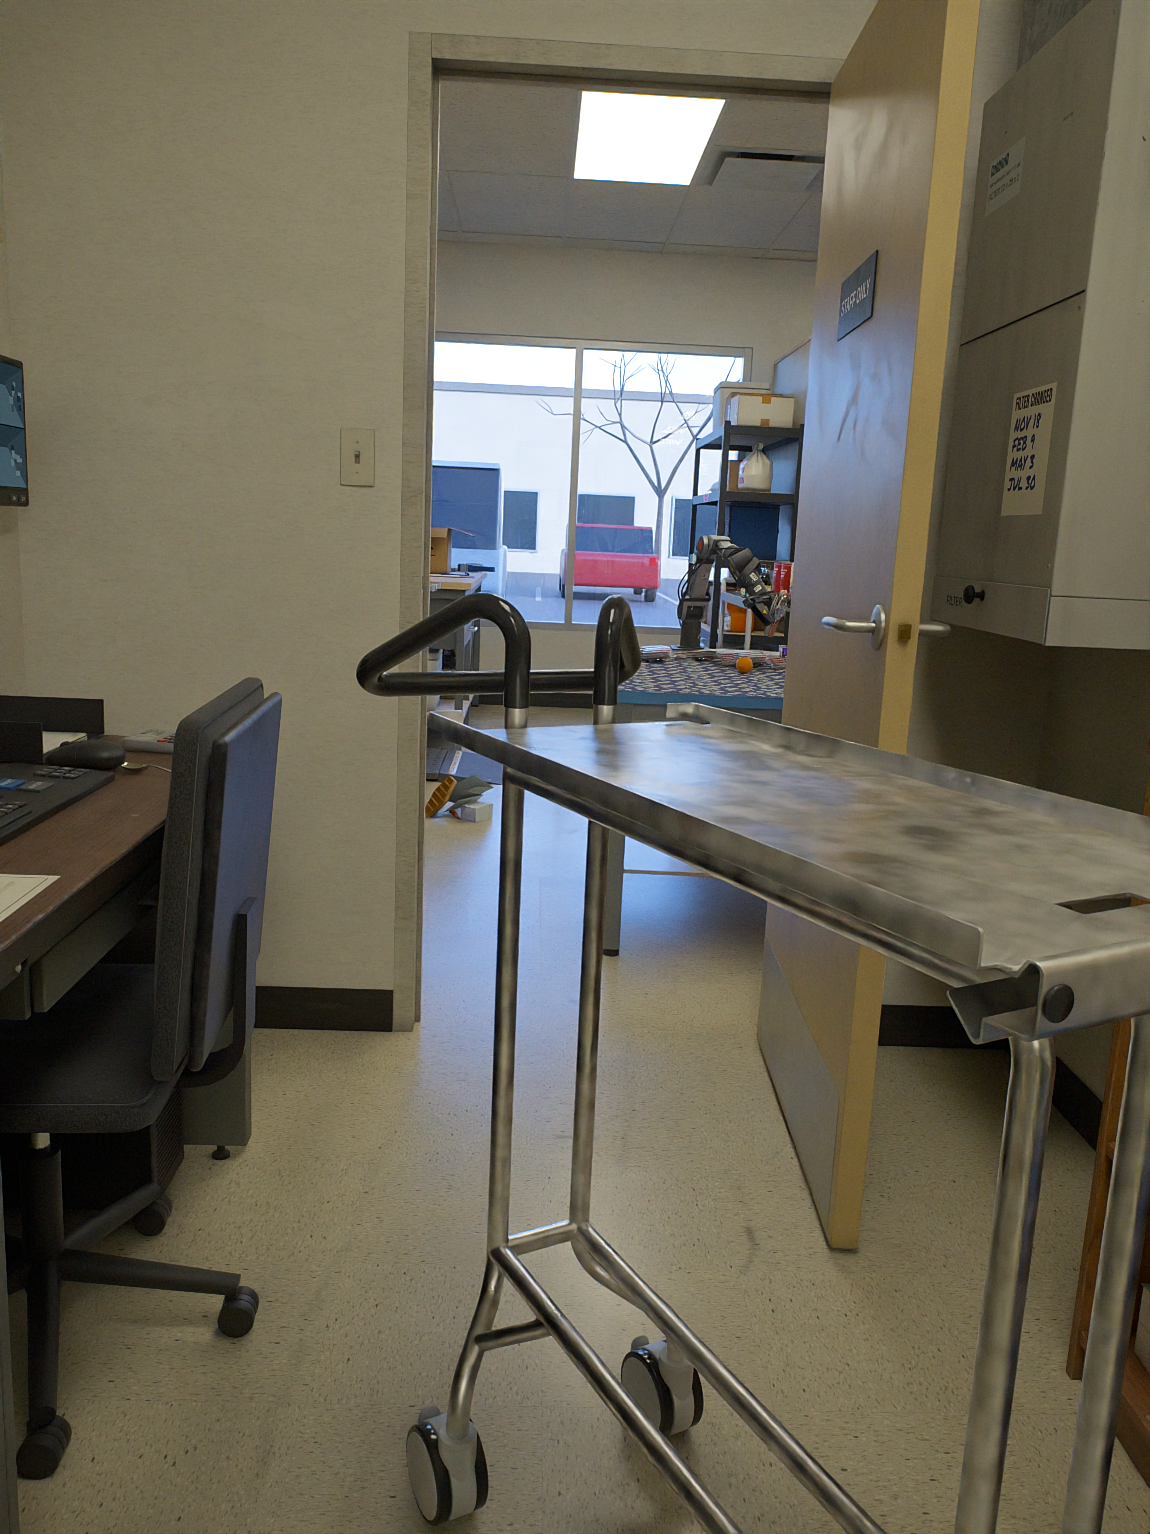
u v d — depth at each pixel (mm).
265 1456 1458
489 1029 2734
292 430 2441
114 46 2294
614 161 5553
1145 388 1786
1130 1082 786
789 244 6981
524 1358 1652
